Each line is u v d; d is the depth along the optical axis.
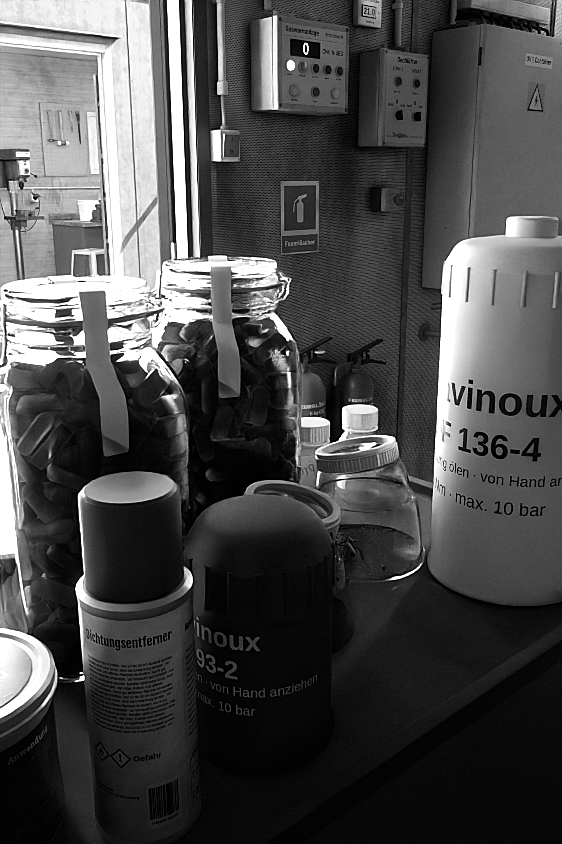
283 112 2.227
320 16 2.283
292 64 2.102
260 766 0.476
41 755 0.415
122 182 5.492
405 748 0.486
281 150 2.289
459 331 0.639
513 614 0.658
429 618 0.652
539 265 0.593
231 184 2.200
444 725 0.511
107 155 5.431
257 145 2.231
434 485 0.708
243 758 0.478
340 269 2.542
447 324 0.654
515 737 0.589
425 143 2.683
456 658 0.598
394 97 2.401
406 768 0.492
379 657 0.599
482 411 0.635
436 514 0.703
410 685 0.566
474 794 0.565
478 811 0.574
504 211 2.713
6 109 7.730
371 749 0.503
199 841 0.434
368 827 0.484
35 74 7.843
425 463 3.050
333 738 0.513
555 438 0.627
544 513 0.644
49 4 4.926
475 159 2.569
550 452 0.629
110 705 0.403
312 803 0.441
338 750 0.502
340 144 2.433
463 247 0.637
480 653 0.604
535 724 0.606
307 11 2.249
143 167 5.574
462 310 0.632
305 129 2.332
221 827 0.443
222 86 2.085
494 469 0.641
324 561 0.465
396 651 0.607
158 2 2.116
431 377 2.965
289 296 2.423
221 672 0.466
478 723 0.548
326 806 0.445
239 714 0.469
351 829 0.473
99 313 0.524
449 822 0.549
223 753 0.482
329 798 0.446
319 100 2.200
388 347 2.771
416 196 2.707
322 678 0.486
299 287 2.442
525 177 2.753
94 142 8.388
